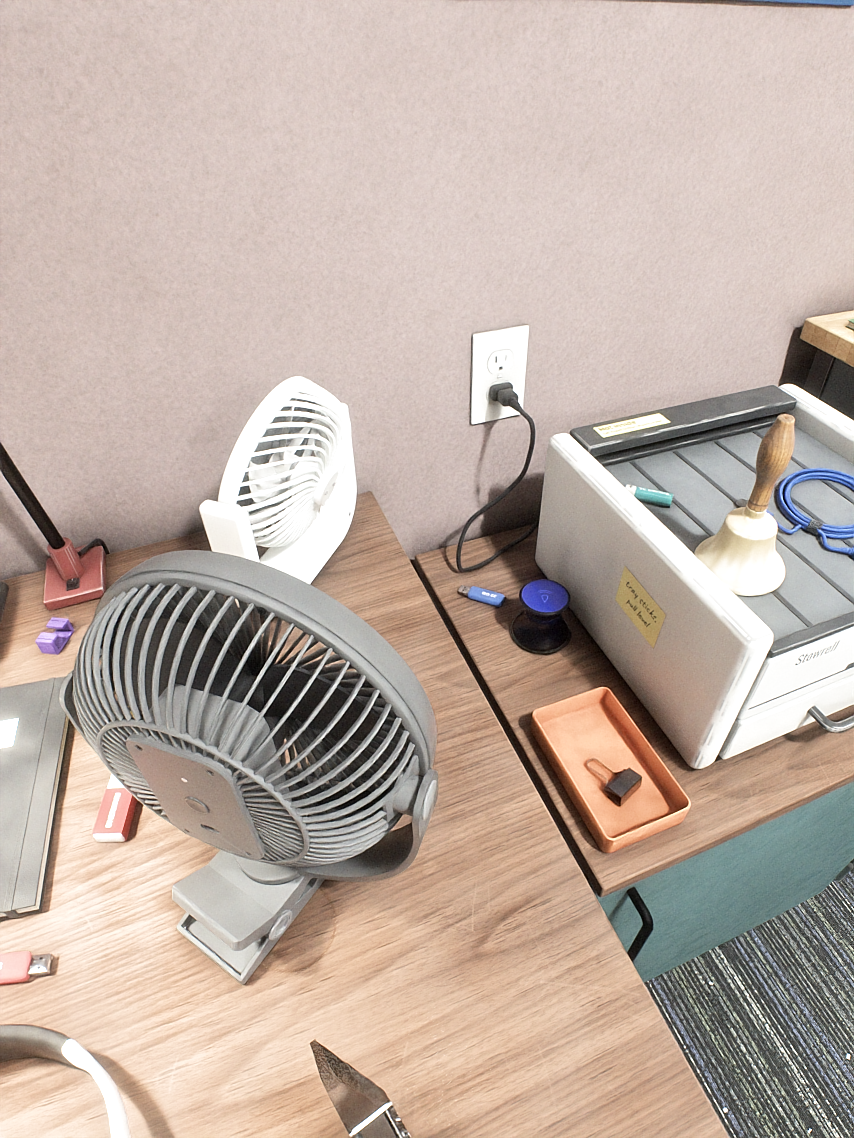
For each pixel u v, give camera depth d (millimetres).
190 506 752
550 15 567
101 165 523
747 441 789
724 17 617
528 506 946
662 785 635
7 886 447
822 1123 896
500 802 504
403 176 613
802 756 659
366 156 591
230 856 443
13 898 442
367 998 406
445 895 453
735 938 1095
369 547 731
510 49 575
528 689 732
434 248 667
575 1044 385
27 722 552
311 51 525
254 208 586
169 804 351
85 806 507
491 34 562
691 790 636
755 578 590
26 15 447
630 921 715
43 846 470
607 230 721
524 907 446
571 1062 378
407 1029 393
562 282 743
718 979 1049
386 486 835
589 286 758
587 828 611
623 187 696
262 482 591
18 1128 354
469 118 601
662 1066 374
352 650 309
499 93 595
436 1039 389
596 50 599
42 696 572
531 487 925
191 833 370
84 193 531
